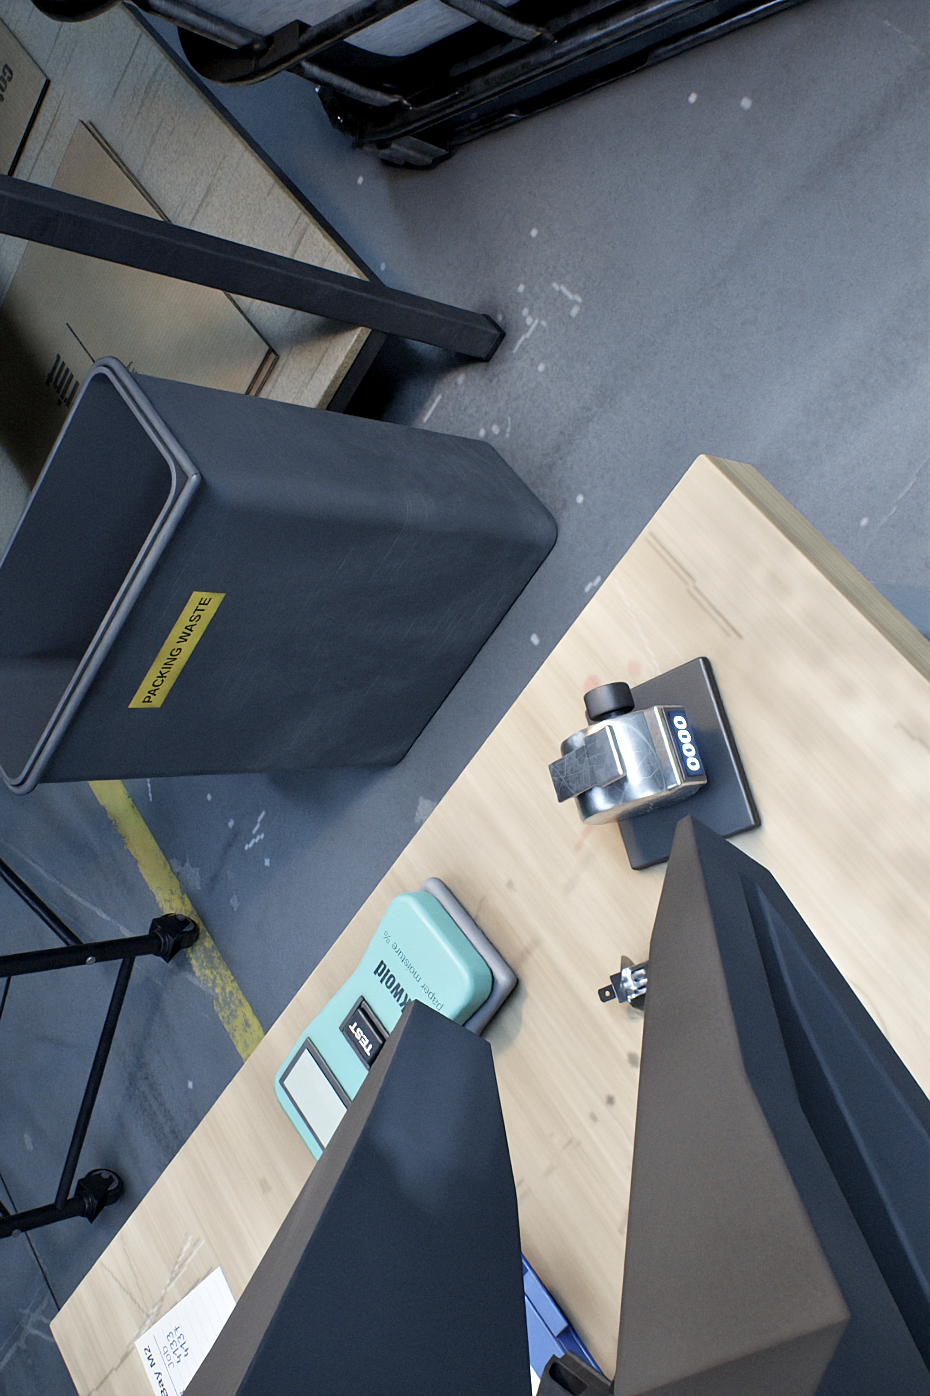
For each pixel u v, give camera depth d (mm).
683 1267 81
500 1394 131
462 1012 637
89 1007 2396
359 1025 670
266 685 1598
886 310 1427
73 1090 2431
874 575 1438
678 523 591
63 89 2031
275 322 1723
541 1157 643
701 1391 70
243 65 1582
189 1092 2212
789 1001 116
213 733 1610
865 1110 108
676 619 592
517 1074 652
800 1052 111
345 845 1968
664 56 1588
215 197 1800
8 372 2107
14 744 1548
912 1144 105
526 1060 648
